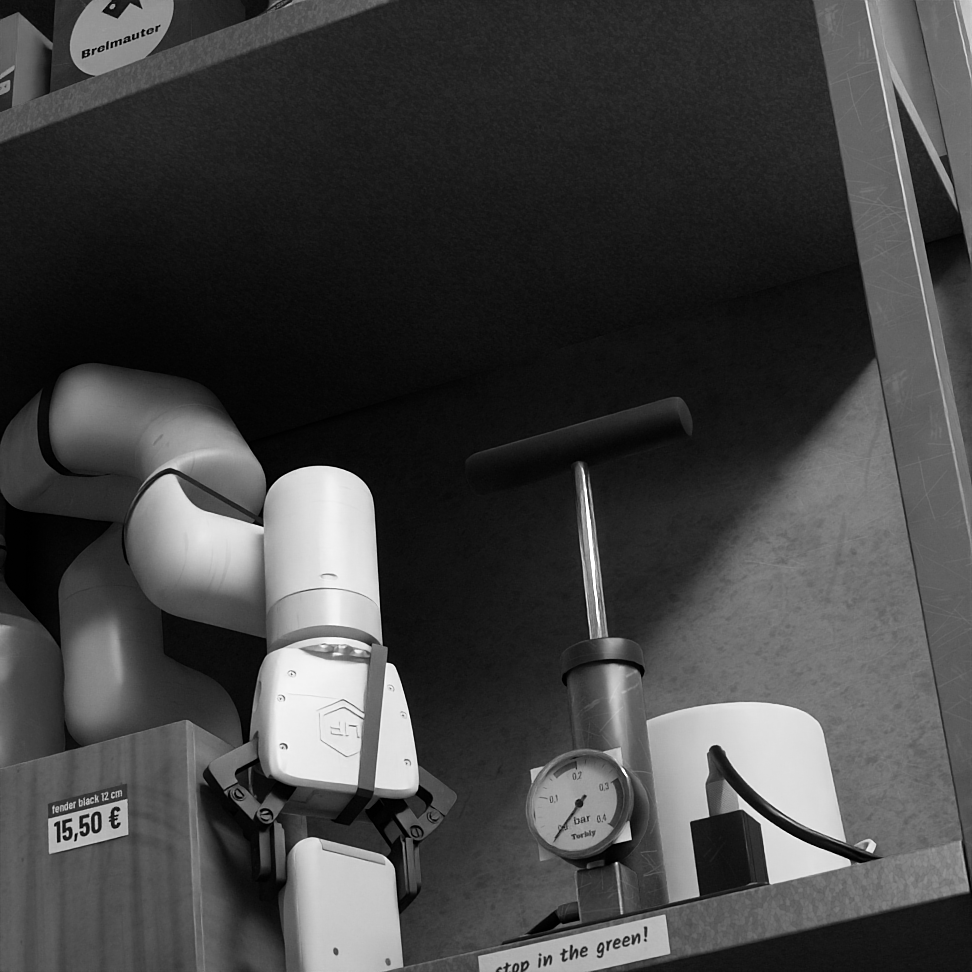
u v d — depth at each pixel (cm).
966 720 118.9
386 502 194.5
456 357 192.9
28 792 137.5
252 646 192.5
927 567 122.9
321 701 139.4
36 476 169.5
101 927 132.3
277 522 146.5
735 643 180.5
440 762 183.2
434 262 179.3
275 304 180.6
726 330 192.3
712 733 146.6
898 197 132.8
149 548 149.1
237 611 149.8
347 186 168.0
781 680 178.2
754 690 178.5
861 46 137.8
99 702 172.2
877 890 116.6
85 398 164.7
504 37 155.6
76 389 165.1
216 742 139.3
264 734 136.9
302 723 137.8
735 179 176.1
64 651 175.7
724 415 189.0
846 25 138.7
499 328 189.9
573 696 134.9
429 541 191.8
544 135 166.7
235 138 160.1
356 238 174.3
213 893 133.8
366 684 142.0
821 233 185.1
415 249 177.2
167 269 173.3
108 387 166.1
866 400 186.1
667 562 185.0
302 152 163.2
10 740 144.6
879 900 116.4
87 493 175.9
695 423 189.5
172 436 164.2
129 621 176.2
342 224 172.3
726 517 185.2
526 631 185.9
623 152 170.4
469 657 186.4
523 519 190.2
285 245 173.4
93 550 179.2
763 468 186.1
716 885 124.2
